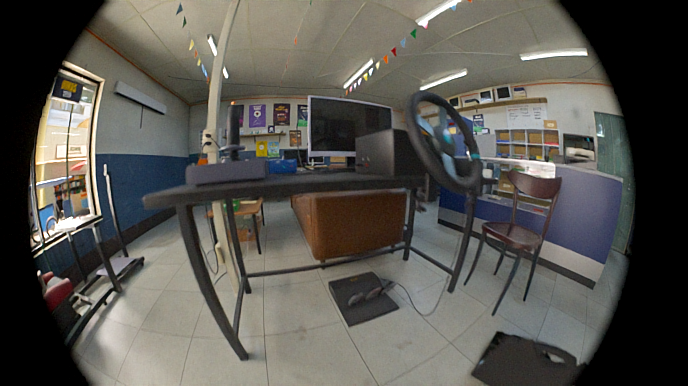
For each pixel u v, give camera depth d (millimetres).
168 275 947
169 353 376
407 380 406
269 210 2996
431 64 2064
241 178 345
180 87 2130
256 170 352
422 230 1940
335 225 1153
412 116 311
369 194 1205
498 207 1280
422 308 795
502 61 1237
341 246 1199
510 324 467
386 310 804
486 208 1423
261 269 1232
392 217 1296
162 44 884
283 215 2688
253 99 3521
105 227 846
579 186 415
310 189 344
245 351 516
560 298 368
